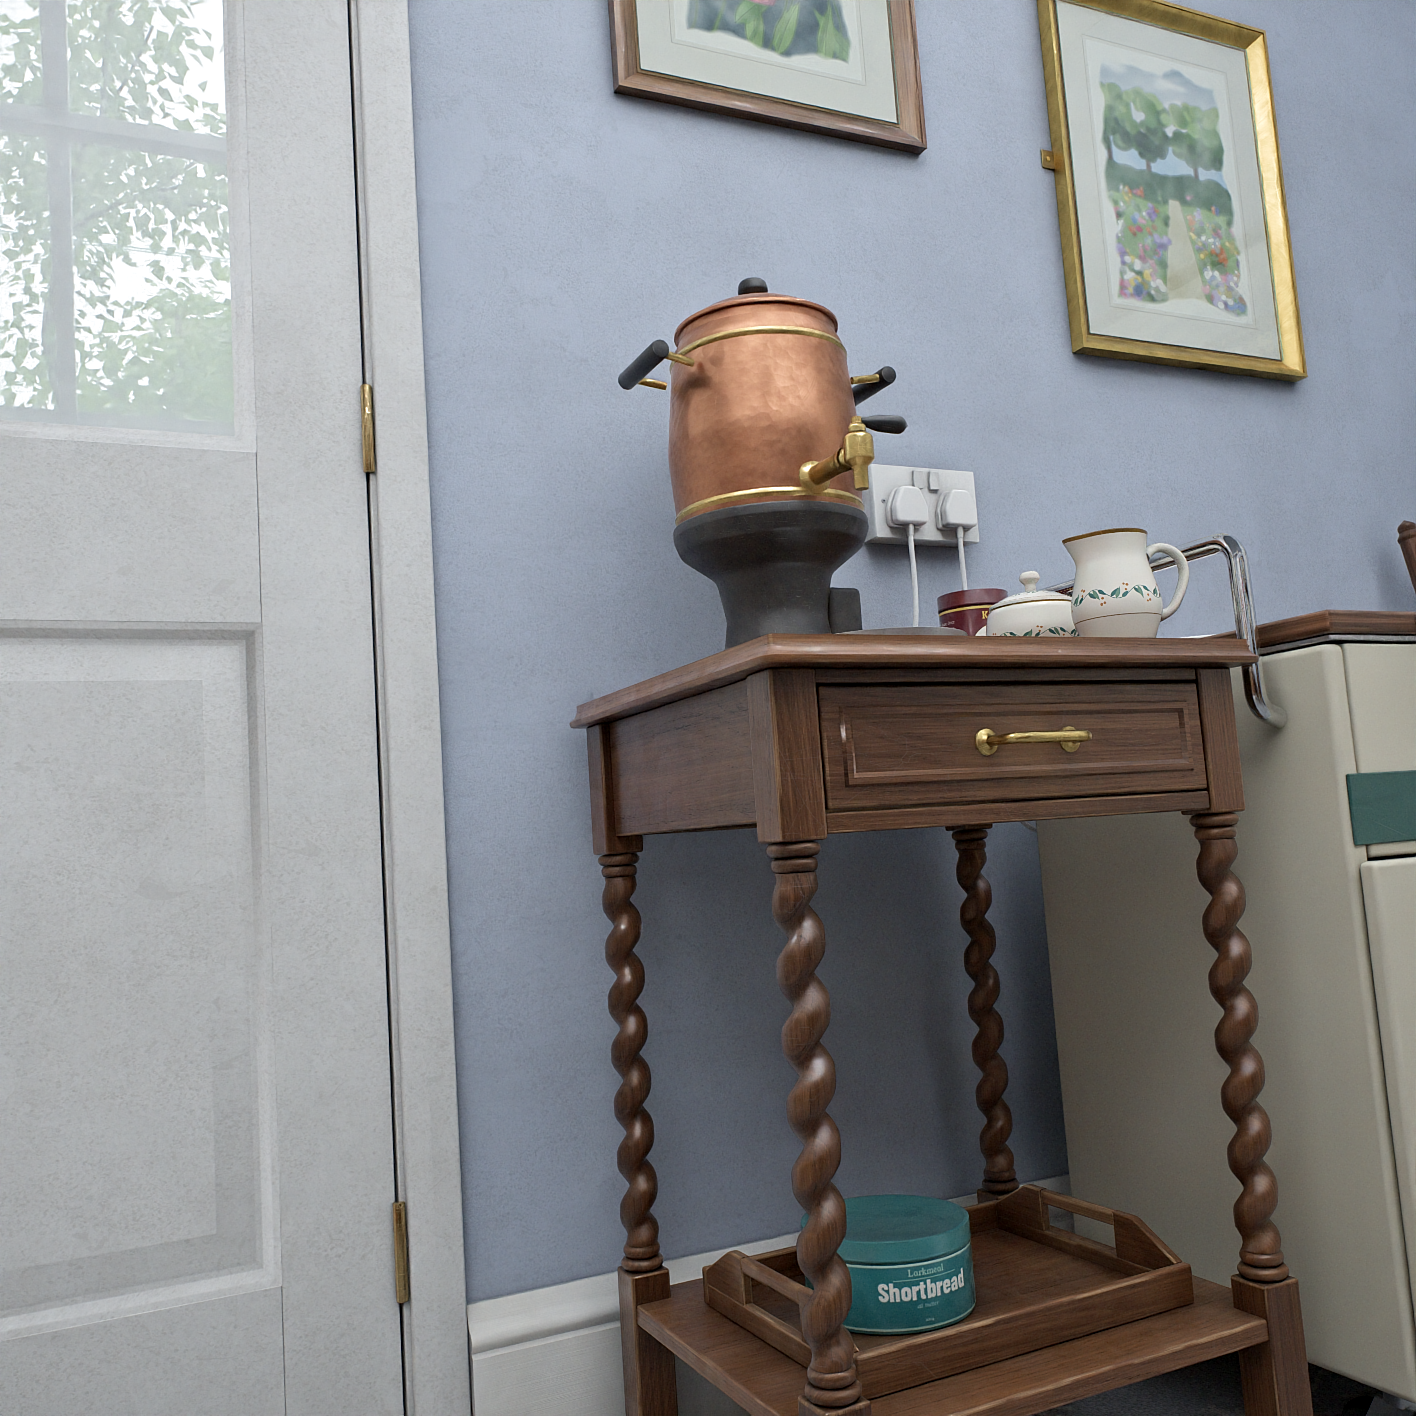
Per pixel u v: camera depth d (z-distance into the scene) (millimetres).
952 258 1664
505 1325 1240
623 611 1405
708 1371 1082
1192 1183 1299
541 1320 1253
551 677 1360
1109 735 1095
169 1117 1160
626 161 1477
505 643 1343
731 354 1234
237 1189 1180
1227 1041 1126
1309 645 1181
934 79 1689
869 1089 1459
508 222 1405
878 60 1647
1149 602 1146
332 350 1307
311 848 1237
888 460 1580
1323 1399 1340
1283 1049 1197
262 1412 1159
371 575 1306
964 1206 1483
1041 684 1072
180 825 1195
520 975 1306
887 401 1591
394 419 1310
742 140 1549
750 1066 1401
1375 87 2083
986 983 1447
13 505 1166
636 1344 1222
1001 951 1560
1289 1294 1100
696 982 1386
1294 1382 1090
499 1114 1280
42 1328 1097
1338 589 1895
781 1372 1049
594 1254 1302
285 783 1235
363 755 1269
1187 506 1786
